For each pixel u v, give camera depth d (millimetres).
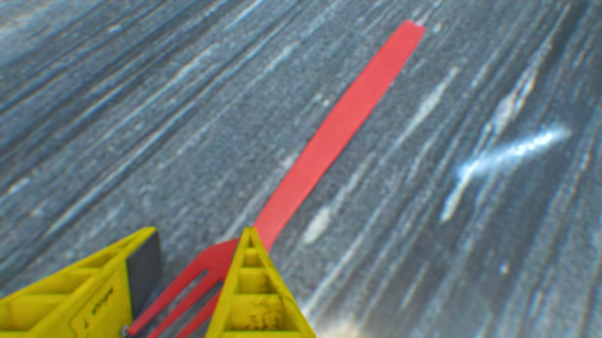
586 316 134
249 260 107
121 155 164
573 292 138
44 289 88
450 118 176
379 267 141
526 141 170
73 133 169
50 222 148
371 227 149
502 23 208
